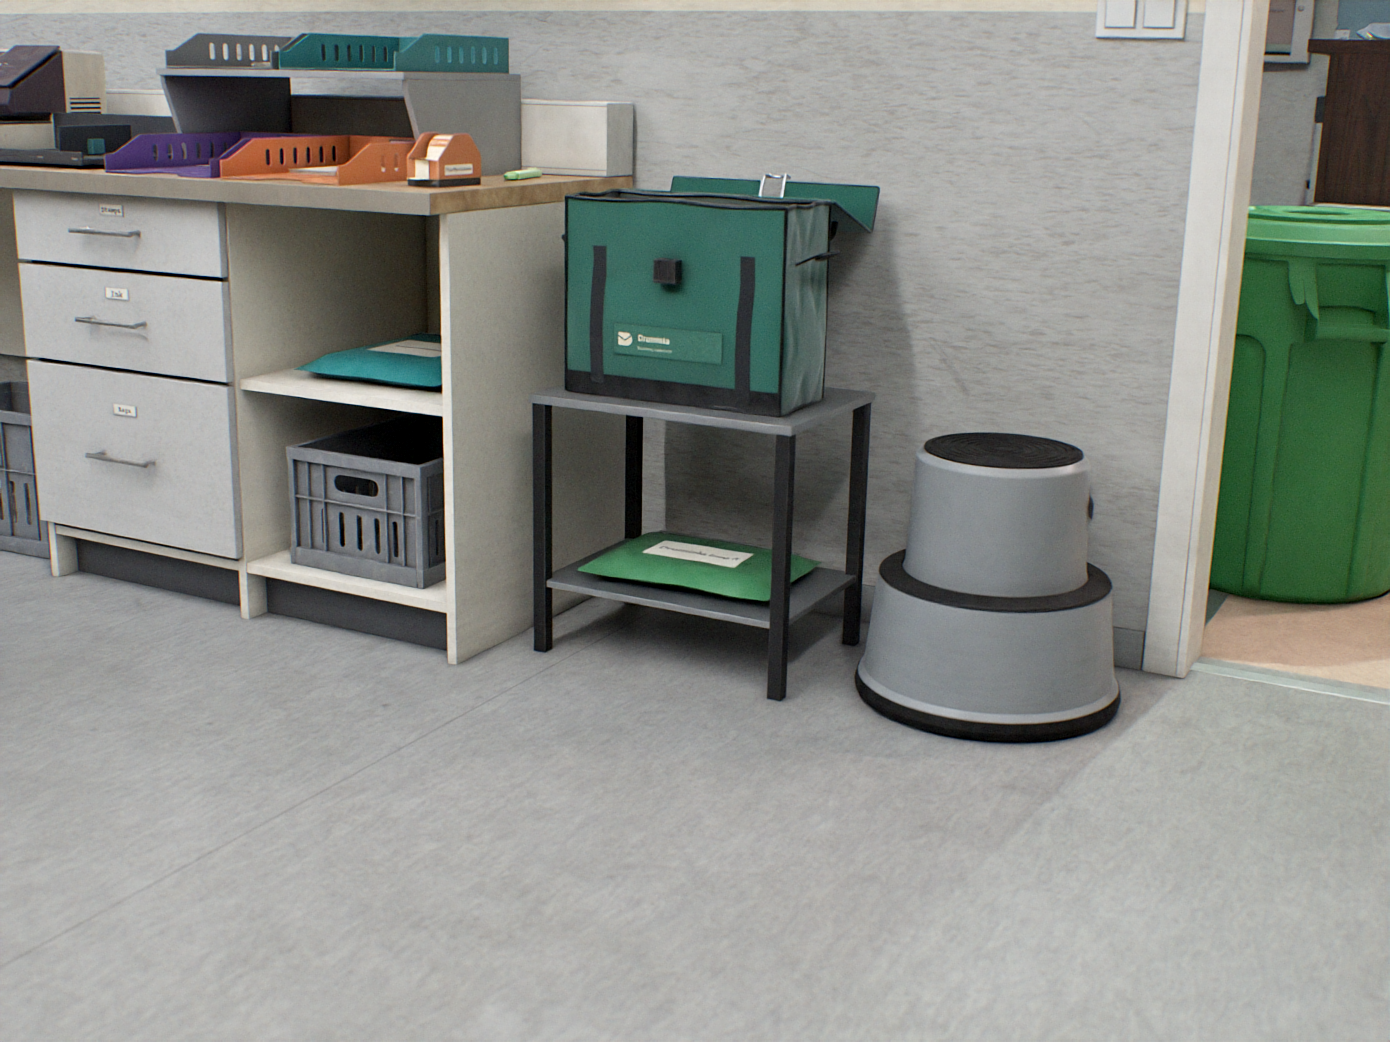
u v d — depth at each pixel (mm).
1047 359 2822
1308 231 3042
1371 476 3144
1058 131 2725
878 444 3007
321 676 2750
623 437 3218
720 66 2985
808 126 2931
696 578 2776
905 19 2804
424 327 3373
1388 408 3109
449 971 1855
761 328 2588
